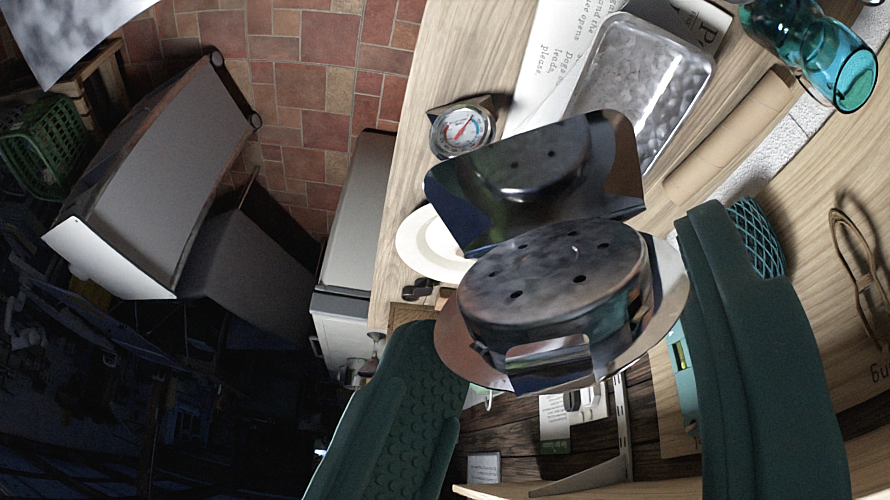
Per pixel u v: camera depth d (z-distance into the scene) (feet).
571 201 0.371
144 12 2.483
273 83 3.836
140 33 2.718
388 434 0.245
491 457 3.687
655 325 0.200
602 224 0.301
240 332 5.788
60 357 8.107
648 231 1.691
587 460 2.102
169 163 2.742
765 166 1.108
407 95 1.108
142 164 2.388
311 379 19.705
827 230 0.746
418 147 1.311
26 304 5.423
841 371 0.596
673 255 0.255
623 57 0.863
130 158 2.233
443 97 1.113
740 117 0.906
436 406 0.295
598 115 0.290
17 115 1.811
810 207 0.832
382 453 0.240
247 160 4.993
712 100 0.963
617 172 0.334
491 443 3.846
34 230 3.184
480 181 0.366
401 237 1.716
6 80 1.848
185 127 2.921
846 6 0.355
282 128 4.497
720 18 0.666
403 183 1.485
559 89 1.006
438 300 2.265
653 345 0.187
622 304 0.212
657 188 1.410
